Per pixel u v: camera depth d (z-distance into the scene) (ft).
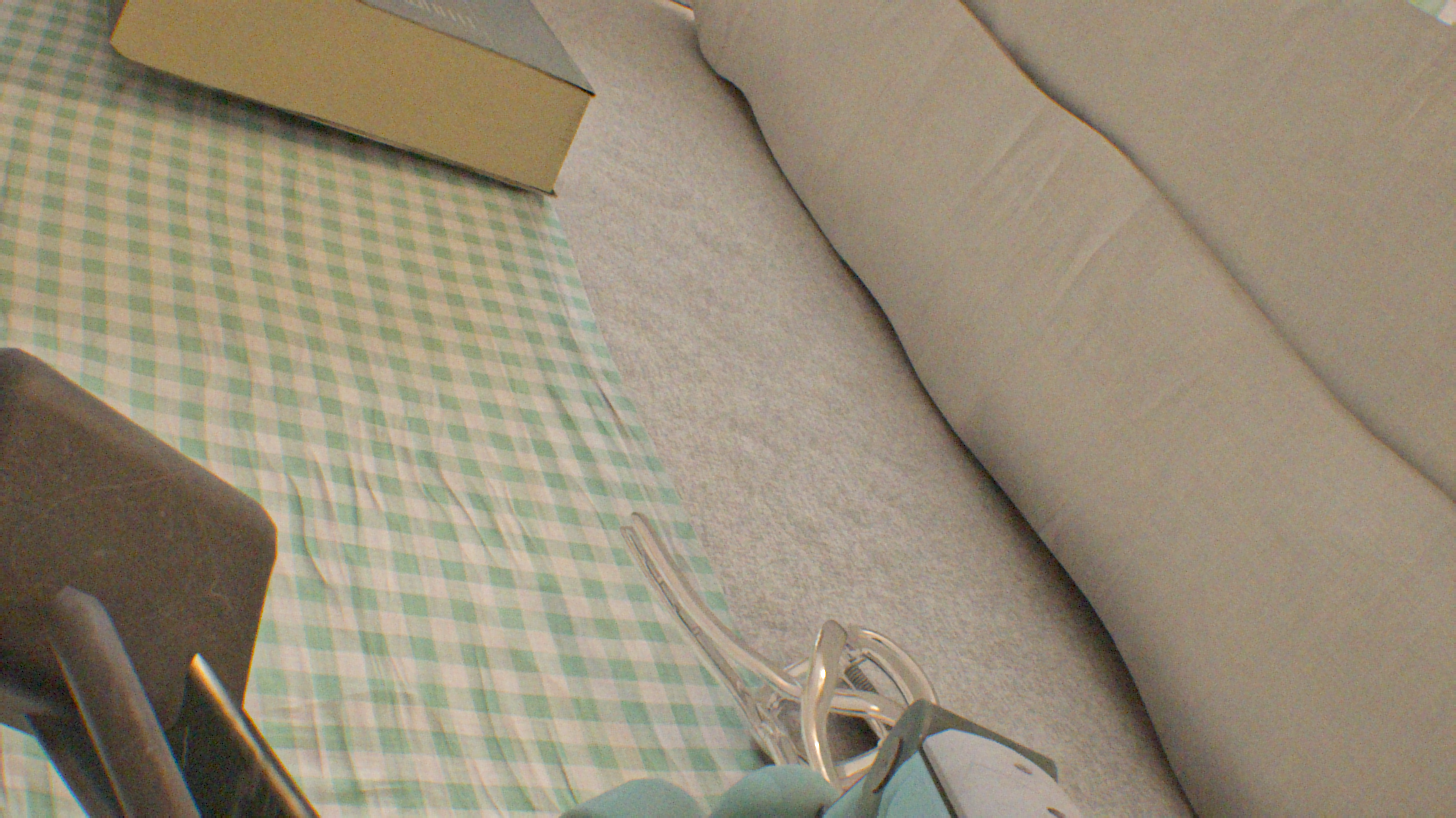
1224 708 1.098
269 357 0.950
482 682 0.808
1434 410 1.018
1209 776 1.106
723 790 0.842
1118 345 1.310
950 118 1.623
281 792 0.233
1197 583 1.158
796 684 0.857
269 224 1.094
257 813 0.229
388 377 1.014
